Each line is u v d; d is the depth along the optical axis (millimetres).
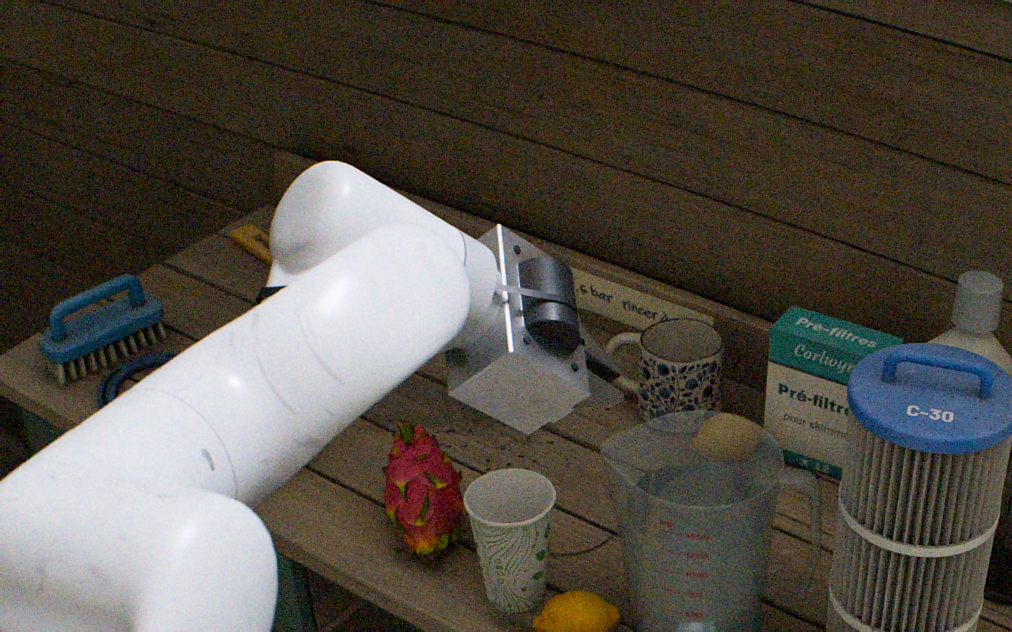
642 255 1654
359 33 1669
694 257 1620
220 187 1951
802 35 1401
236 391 673
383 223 828
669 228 1614
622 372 1623
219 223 1993
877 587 1168
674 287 1624
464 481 1452
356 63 1698
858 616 1202
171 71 1869
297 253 808
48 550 552
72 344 1491
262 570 595
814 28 1391
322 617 1460
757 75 1451
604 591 1355
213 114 1874
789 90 1444
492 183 1701
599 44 1518
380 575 1337
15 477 572
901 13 1341
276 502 1398
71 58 1963
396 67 1671
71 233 2202
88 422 619
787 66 1429
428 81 1660
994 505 1154
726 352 1621
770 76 1444
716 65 1466
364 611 2131
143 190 2043
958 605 1194
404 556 1341
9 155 2180
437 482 1334
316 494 1414
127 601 547
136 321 1542
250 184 1915
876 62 1381
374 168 1781
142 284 1676
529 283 940
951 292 1489
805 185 1500
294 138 1822
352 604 1499
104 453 596
